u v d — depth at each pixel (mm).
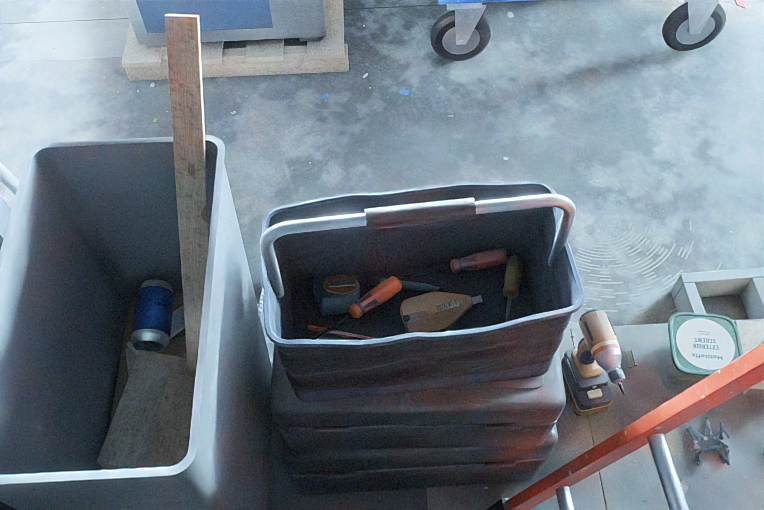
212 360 1011
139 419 1241
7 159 2374
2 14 2749
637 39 2627
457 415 1249
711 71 2537
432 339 1061
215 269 1051
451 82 2527
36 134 2429
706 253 2144
